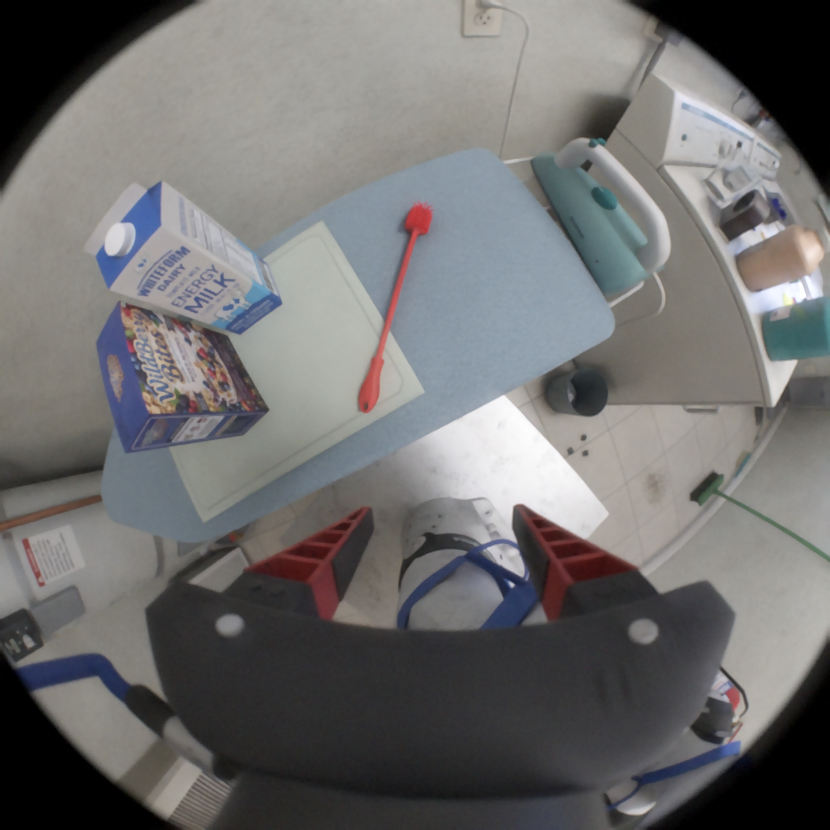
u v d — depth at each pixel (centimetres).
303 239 35.1
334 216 34.8
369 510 12.7
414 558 30.5
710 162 21.8
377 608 45.3
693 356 48.3
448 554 28.4
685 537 108.5
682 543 107.0
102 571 42.1
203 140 18.7
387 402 35.1
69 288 20.1
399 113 29.7
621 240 26.5
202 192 27.3
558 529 9.2
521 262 33.2
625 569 6.0
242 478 37.2
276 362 36.0
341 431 35.7
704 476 111.8
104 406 53.3
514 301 33.6
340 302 35.1
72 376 34.5
